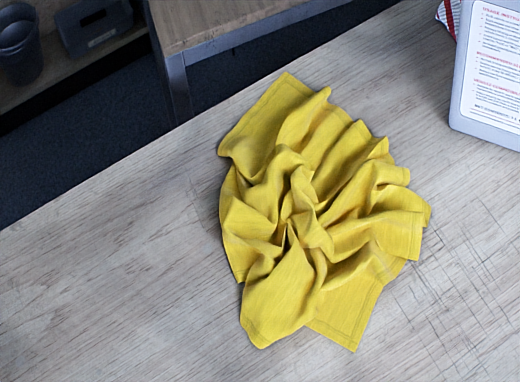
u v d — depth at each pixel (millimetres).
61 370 763
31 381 759
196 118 922
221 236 830
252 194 816
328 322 761
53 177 2079
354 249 789
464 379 715
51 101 2205
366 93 916
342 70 940
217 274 805
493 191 824
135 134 2130
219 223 839
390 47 953
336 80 932
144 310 791
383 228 801
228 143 879
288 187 835
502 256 780
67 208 871
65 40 2196
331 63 948
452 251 790
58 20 2200
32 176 2089
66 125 2176
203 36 1143
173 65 1156
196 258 818
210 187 866
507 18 737
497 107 817
